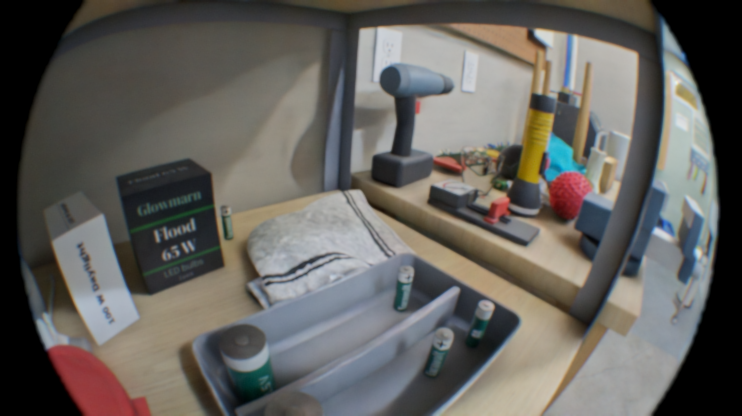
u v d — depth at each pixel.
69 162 0.276
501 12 0.285
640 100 0.196
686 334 0.974
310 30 0.463
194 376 0.204
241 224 0.454
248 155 0.482
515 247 0.388
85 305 0.180
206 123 0.415
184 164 0.327
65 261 0.158
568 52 1.064
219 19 0.347
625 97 1.072
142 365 0.195
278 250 0.340
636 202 0.224
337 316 0.287
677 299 1.401
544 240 0.411
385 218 0.513
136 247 0.255
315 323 0.272
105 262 0.203
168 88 0.354
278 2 0.384
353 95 0.522
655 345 1.068
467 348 0.260
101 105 0.290
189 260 0.310
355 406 0.201
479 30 0.704
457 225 0.443
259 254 0.343
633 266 0.314
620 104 1.108
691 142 1.771
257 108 0.461
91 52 0.242
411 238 0.457
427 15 0.363
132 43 0.287
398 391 0.216
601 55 1.105
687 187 1.980
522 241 0.392
